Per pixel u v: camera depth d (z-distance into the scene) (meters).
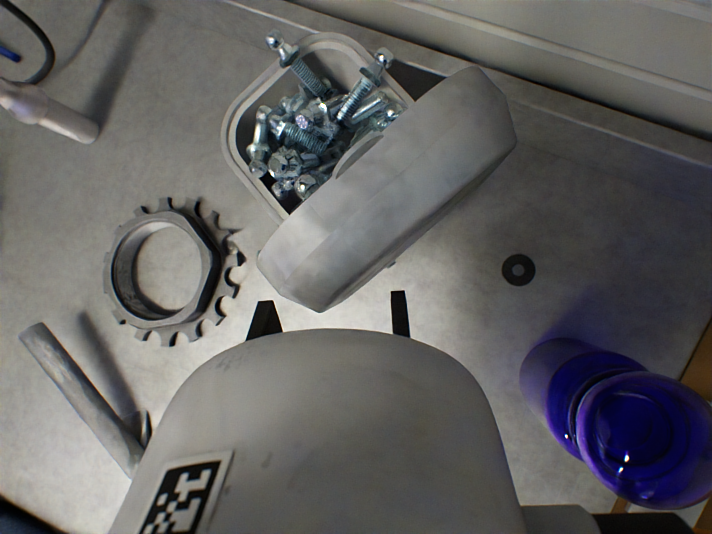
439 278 0.317
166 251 0.364
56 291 0.382
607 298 0.294
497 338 0.306
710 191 0.259
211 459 0.064
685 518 0.265
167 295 0.360
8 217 0.400
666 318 0.286
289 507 0.056
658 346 0.285
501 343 0.305
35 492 0.369
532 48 0.236
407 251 0.324
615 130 0.246
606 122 0.247
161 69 0.380
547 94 0.255
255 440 0.065
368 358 0.078
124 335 0.365
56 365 0.329
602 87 0.242
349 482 0.059
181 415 0.077
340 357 0.077
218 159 0.362
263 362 0.079
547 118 0.262
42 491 0.368
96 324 0.371
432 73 0.272
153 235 0.368
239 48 0.366
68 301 0.379
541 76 0.257
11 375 0.384
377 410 0.069
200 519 0.057
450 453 0.066
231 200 0.356
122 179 0.379
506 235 0.310
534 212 0.308
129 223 0.347
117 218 0.376
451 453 0.066
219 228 0.355
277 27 0.307
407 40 0.285
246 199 0.353
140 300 0.365
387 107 0.211
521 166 0.312
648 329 0.287
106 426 0.330
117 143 0.383
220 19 0.339
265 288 0.344
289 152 0.207
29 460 0.373
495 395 0.303
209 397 0.076
